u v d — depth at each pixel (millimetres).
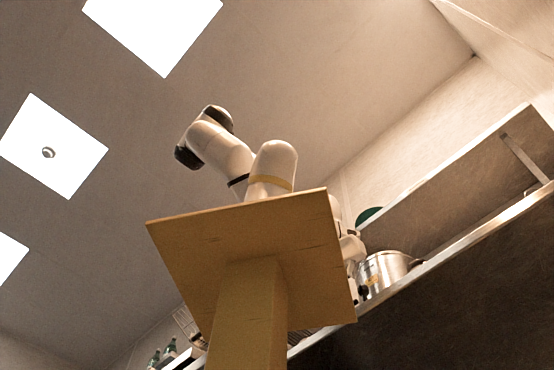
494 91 2036
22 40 2463
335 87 2513
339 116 2609
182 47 2439
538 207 776
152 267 3363
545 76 1229
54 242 3278
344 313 888
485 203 1567
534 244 820
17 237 3270
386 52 2391
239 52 2434
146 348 3541
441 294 903
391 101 2541
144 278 3432
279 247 802
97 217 3126
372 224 1644
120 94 2608
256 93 2558
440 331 964
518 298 897
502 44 1418
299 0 2272
